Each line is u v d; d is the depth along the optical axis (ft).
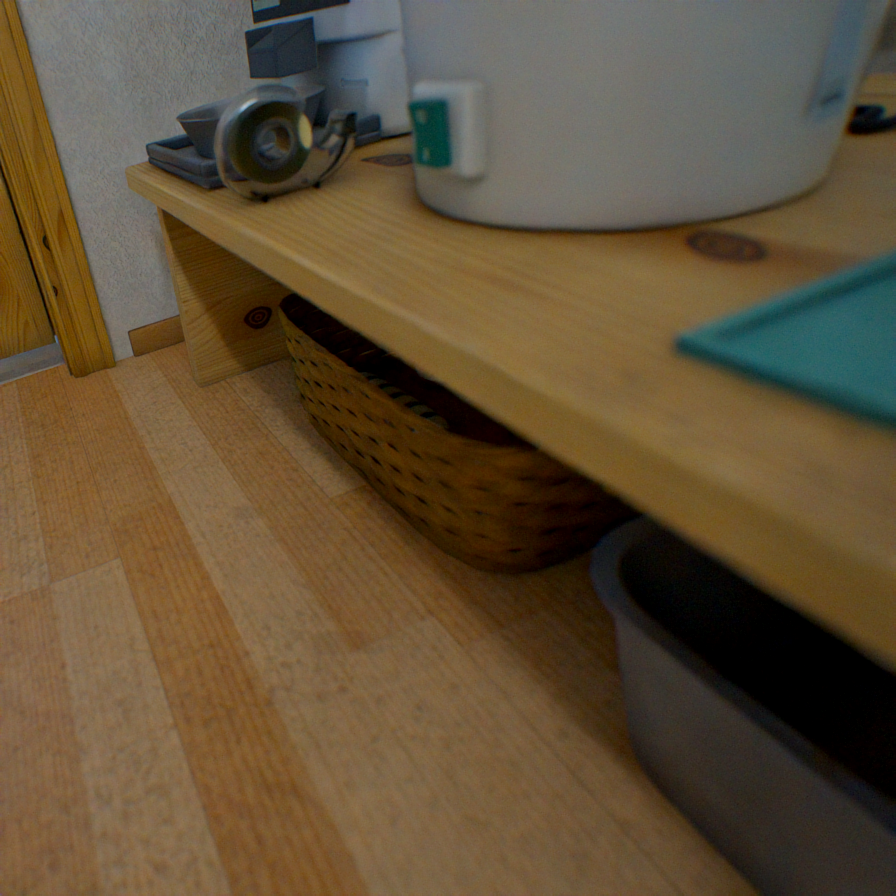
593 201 0.861
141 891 1.040
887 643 0.395
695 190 0.813
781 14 0.706
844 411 0.487
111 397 2.555
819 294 0.614
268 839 1.068
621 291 0.730
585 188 0.858
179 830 1.109
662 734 0.927
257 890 1.008
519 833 1.003
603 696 1.158
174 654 1.429
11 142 2.310
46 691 1.413
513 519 1.328
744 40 0.721
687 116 0.771
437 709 1.200
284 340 2.495
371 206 1.216
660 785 0.986
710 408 0.528
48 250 2.504
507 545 1.370
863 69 0.786
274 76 1.750
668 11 0.723
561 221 0.898
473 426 1.884
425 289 0.844
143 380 2.627
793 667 1.124
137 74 2.399
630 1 0.733
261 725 1.244
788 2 0.699
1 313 2.976
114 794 1.186
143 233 2.649
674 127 0.781
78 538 1.844
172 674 1.385
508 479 1.265
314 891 0.992
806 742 0.694
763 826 0.808
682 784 0.932
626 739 1.088
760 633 1.141
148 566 1.687
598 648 1.238
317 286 1.020
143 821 1.134
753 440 0.487
